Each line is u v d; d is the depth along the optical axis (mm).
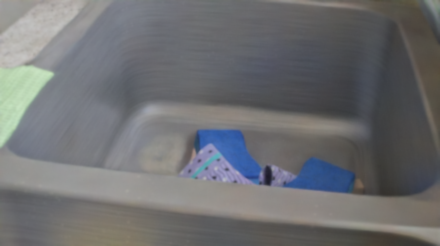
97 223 419
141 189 416
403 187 562
